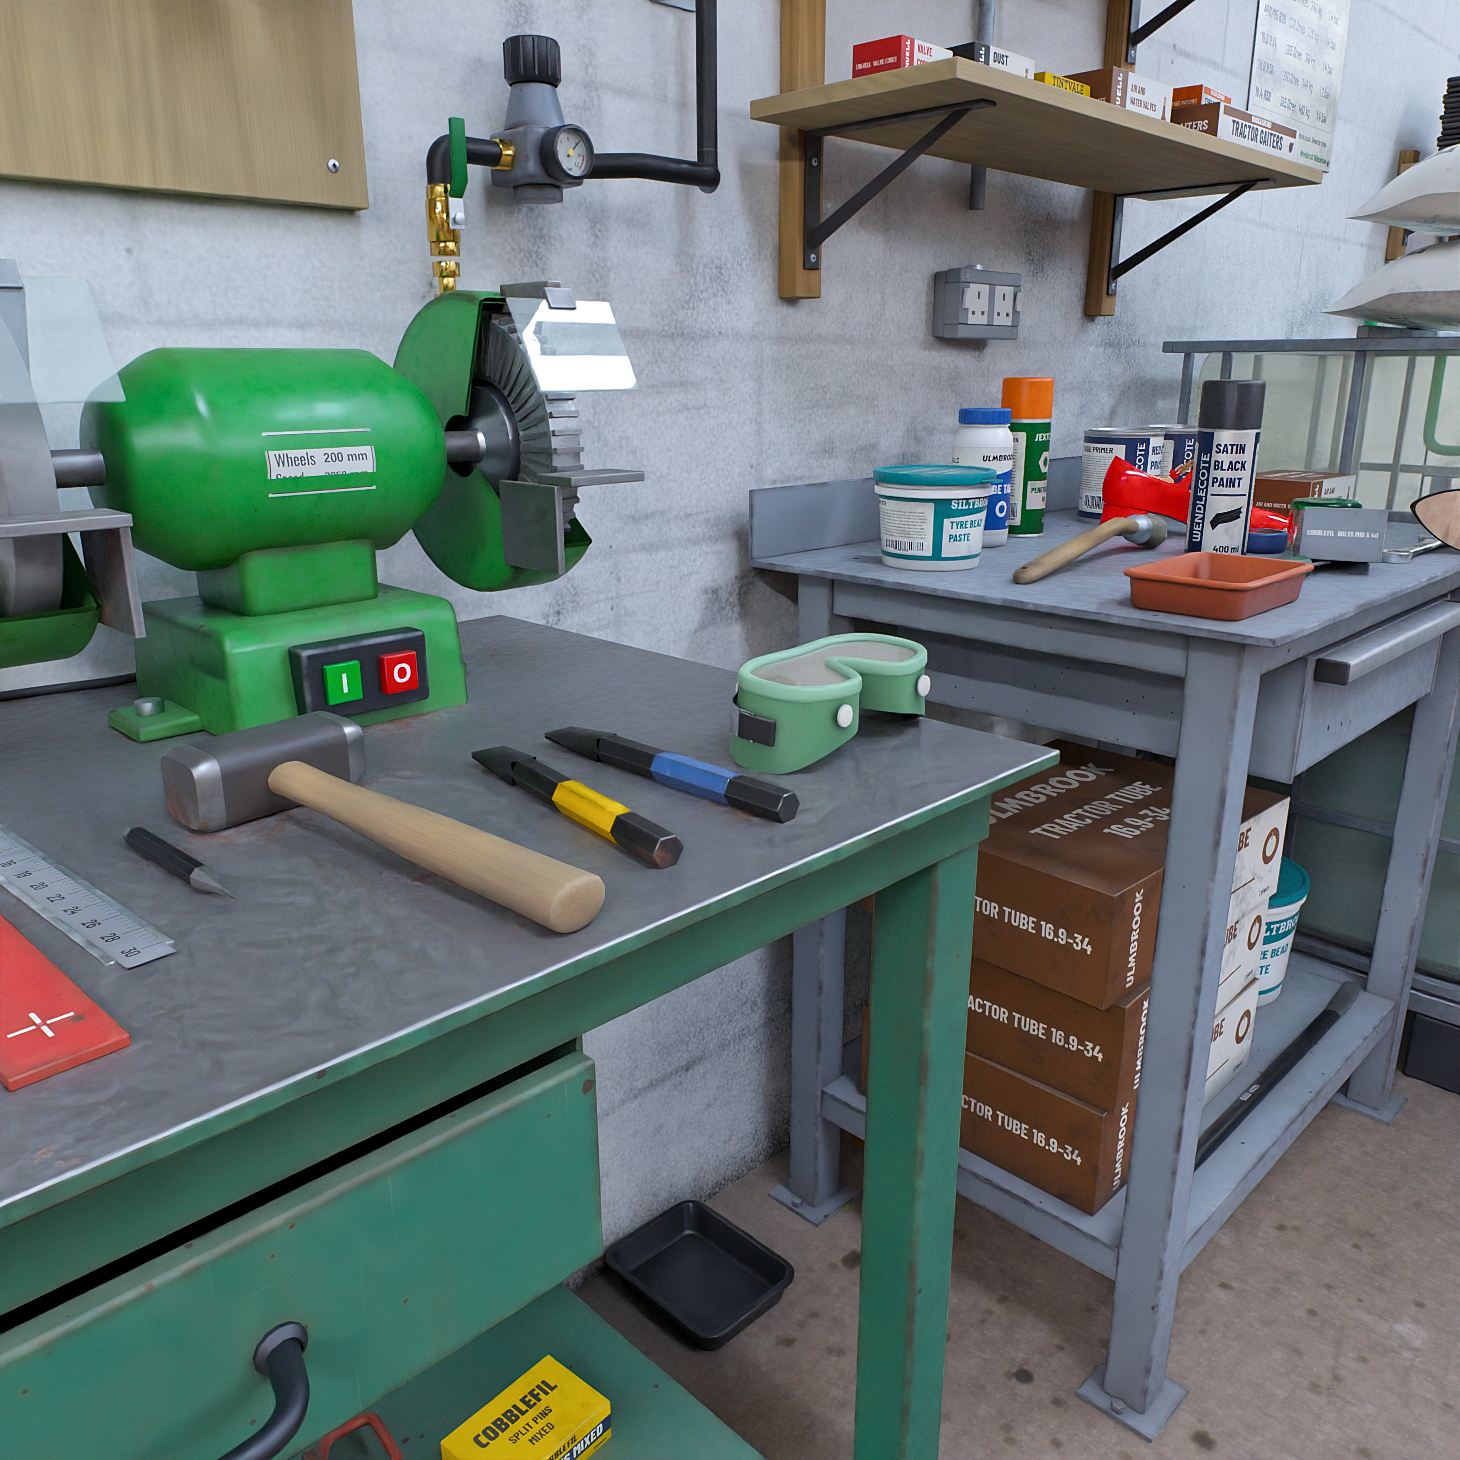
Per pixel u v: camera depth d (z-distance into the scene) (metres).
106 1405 0.397
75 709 0.842
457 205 0.970
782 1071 1.669
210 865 0.576
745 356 1.333
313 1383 0.456
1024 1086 1.325
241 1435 0.438
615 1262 1.445
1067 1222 1.290
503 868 0.515
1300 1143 1.724
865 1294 0.870
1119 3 1.684
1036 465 1.501
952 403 1.629
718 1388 1.313
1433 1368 1.333
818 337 1.412
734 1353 1.360
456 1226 0.492
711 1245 1.523
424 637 0.805
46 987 0.452
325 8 0.913
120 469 0.714
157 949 0.489
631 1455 1.006
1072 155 1.436
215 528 0.737
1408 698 1.428
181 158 0.863
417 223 1.024
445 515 0.951
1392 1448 1.234
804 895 0.636
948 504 1.250
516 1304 0.527
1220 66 1.967
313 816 0.638
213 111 0.872
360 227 0.989
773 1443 1.245
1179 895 1.108
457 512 0.937
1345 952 1.923
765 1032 1.622
